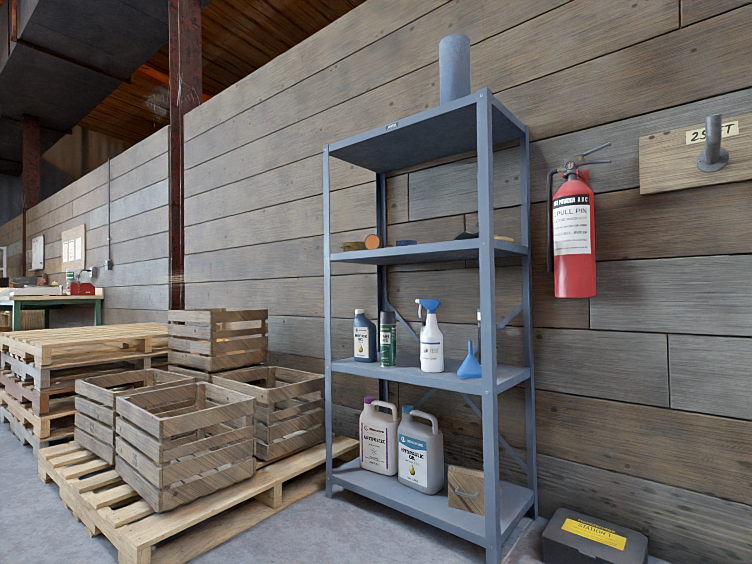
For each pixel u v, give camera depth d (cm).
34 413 212.3
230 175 295.6
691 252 124.8
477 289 169.9
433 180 184.3
